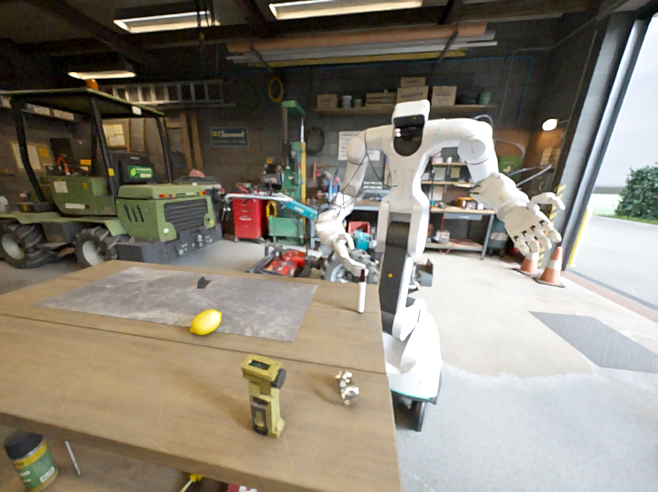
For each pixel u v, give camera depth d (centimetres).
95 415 37.1
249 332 57.6
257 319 63.0
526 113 350.7
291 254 252.6
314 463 31.6
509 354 163.2
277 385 31.2
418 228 98.7
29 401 39.1
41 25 357.7
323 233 83.0
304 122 408.7
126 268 95.4
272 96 406.1
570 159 287.9
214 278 87.6
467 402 126.8
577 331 190.5
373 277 206.0
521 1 283.0
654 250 442.0
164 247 262.7
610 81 261.8
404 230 104.3
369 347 53.7
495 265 339.3
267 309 67.9
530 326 195.9
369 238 242.8
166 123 450.6
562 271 323.1
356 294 78.5
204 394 41.2
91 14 335.4
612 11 246.5
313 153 414.0
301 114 377.3
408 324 114.8
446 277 292.3
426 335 123.1
